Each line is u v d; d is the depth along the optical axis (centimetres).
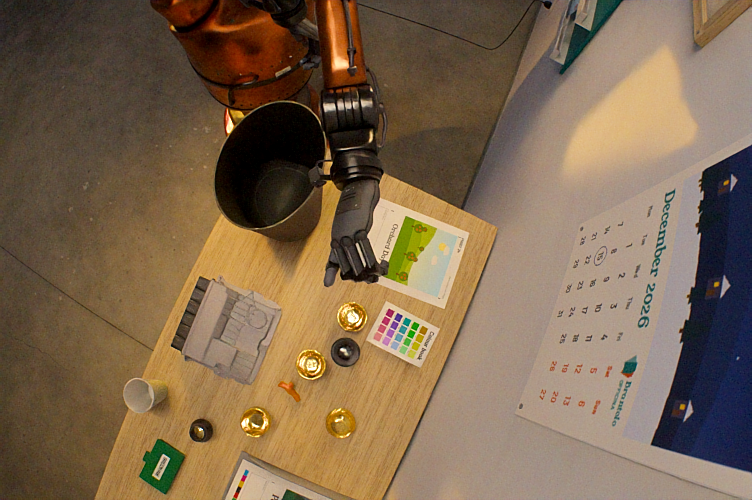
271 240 99.6
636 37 61.3
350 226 44.9
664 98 45.7
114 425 163.2
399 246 102.1
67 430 159.4
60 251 176.4
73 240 178.3
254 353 91.7
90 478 155.9
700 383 23.9
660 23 52.7
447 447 70.6
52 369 164.5
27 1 205.5
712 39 36.9
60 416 160.3
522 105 151.4
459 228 104.6
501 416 56.4
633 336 34.7
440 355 97.8
